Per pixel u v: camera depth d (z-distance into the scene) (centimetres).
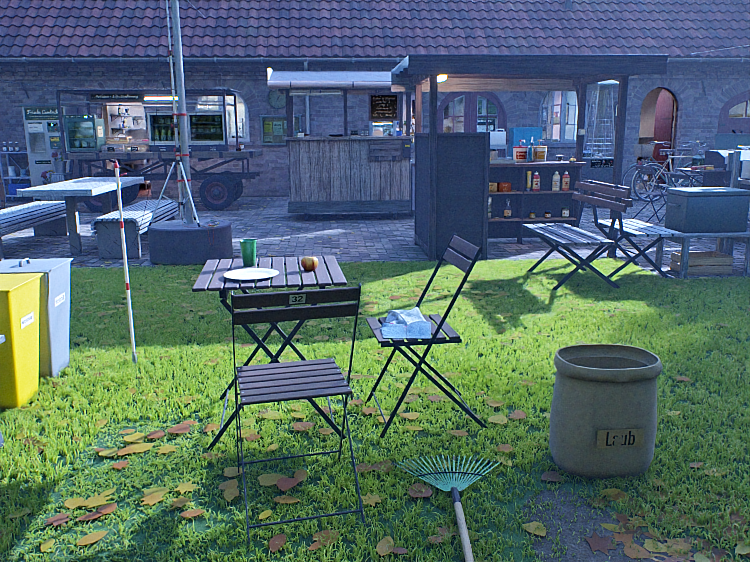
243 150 1200.2
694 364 382.6
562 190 789.8
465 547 206.0
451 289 555.8
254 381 238.1
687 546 214.8
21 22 1351.8
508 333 434.7
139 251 724.8
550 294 542.5
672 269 641.2
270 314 211.0
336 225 971.7
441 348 403.4
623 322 455.8
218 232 689.0
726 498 243.0
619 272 614.3
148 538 219.8
